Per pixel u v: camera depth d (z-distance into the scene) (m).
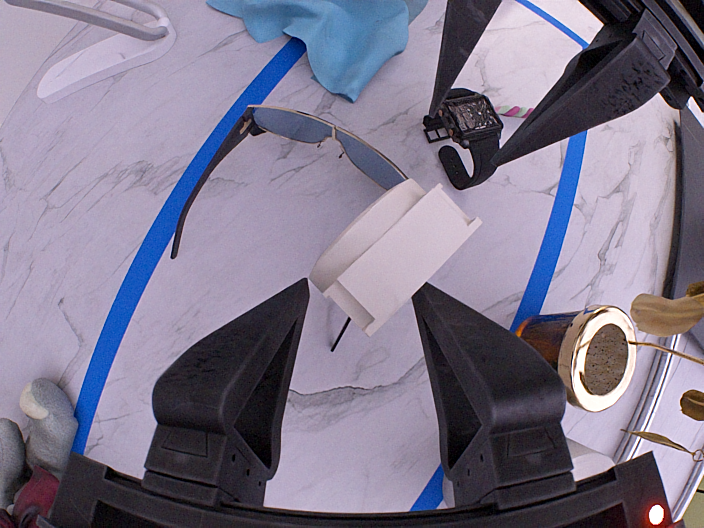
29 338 0.216
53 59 0.247
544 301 0.259
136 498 0.051
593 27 0.318
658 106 0.314
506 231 0.262
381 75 0.270
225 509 0.054
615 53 0.068
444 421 0.095
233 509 0.054
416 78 0.272
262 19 0.246
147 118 0.249
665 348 0.138
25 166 0.232
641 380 0.261
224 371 0.073
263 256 0.244
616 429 0.252
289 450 0.230
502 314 0.254
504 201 0.265
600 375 0.194
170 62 0.256
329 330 0.242
